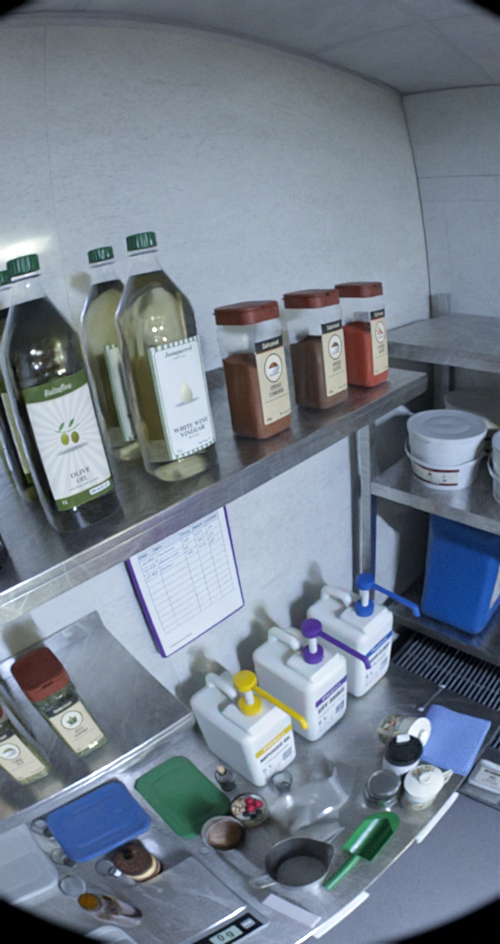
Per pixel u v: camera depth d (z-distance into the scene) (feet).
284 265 2.968
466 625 4.195
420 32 1.929
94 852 2.009
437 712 3.091
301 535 3.750
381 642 3.324
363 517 3.998
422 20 1.725
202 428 1.695
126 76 1.817
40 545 1.409
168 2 1.520
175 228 2.356
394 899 3.153
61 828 2.172
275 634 3.159
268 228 2.797
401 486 3.646
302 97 2.671
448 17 1.602
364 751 2.960
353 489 4.124
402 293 4.032
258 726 2.524
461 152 3.368
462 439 3.225
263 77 2.398
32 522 1.557
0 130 1.514
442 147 3.481
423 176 3.804
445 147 3.458
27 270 1.196
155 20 1.709
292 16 1.849
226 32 2.032
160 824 2.504
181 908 1.733
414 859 3.673
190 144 2.242
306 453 1.972
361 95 3.081
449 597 4.271
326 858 1.947
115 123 1.902
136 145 2.032
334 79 2.825
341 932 2.823
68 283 2.038
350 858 2.031
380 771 2.440
